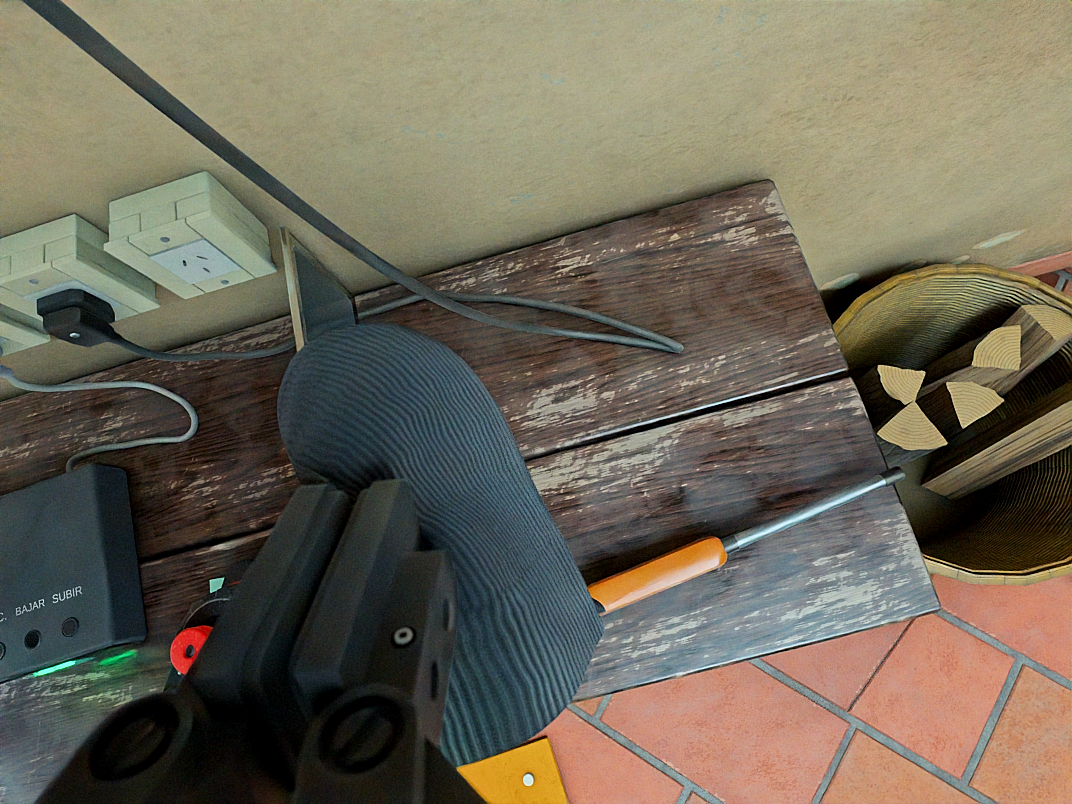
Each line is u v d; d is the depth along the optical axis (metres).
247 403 0.559
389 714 0.067
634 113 0.447
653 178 0.532
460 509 0.126
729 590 0.470
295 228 0.479
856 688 0.971
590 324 0.537
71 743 0.503
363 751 0.062
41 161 0.358
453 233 0.539
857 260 0.828
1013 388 0.908
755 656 0.459
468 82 0.384
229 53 0.324
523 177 0.488
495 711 0.116
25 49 0.293
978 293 0.842
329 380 0.139
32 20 0.281
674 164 0.520
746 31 0.397
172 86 0.334
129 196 0.398
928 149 0.593
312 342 0.158
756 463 0.491
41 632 0.482
